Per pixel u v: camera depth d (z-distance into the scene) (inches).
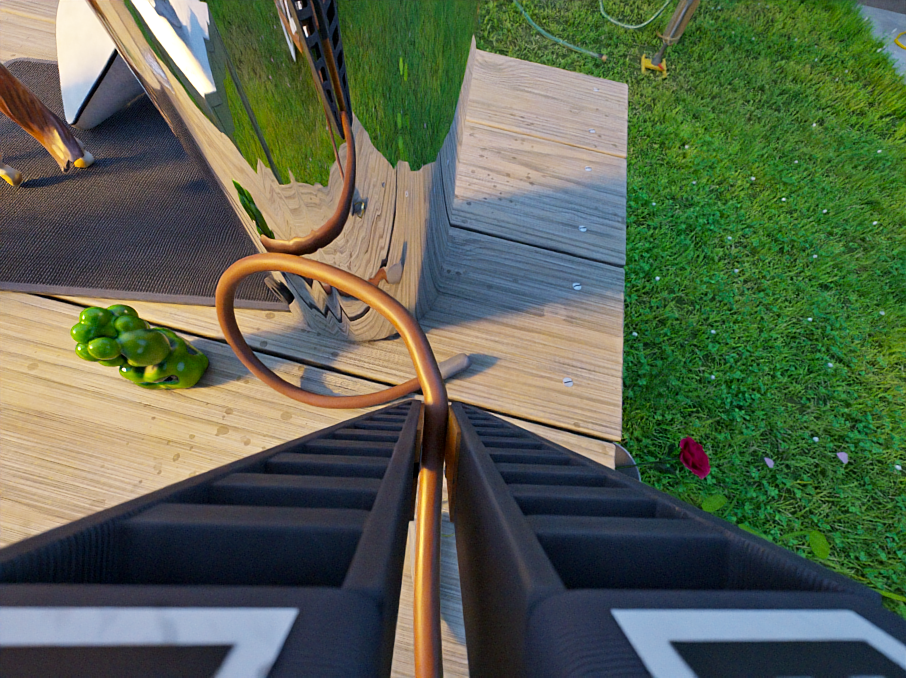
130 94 10.89
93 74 10.00
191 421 7.45
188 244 9.30
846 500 37.03
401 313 4.36
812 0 105.61
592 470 2.00
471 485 2.06
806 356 44.59
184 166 10.56
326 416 7.76
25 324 8.08
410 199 5.00
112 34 3.22
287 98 3.26
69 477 6.78
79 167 10.16
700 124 67.83
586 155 12.88
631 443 35.94
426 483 3.94
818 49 88.89
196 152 4.16
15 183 9.44
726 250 52.09
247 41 2.84
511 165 12.23
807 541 34.26
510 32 78.81
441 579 6.59
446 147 4.84
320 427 7.64
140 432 7.26
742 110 71.97
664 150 63.73
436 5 3.18
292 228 4.86
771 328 46.42
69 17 9.97
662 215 54.91
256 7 2.65
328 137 3.67
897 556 35.53
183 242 9.31
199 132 3.76
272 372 7.54
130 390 7.62
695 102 71.64
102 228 9.27
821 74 81.46
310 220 4.70
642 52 80.28
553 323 9.42
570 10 84.21
